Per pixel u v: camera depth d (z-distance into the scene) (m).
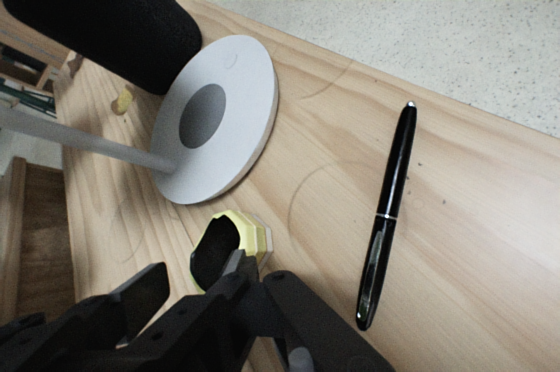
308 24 1.268
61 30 0.234
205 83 0.258
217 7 0.323
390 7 1.024
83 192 0.412
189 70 0.285
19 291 0.334
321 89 0.193
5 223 0.391
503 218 0.114
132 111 0.389
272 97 0.196
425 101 0.147
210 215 0.225
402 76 0.917
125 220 0.310
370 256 0.128
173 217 0.256
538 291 0.103
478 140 0.127
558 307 0.099
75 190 0.434
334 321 0.058
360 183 0.156
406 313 0.125
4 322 0.295
